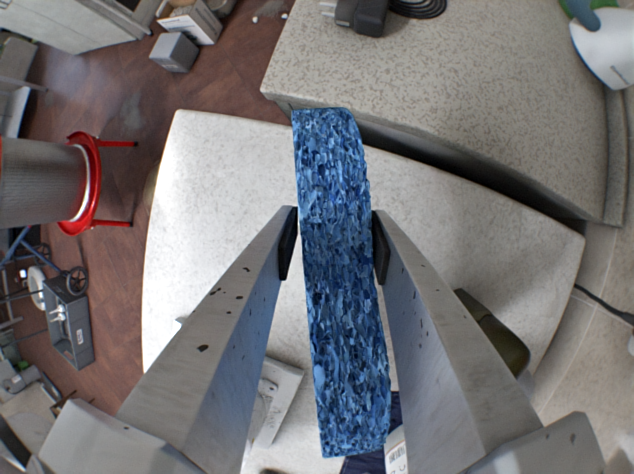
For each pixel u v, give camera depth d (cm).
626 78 8.4
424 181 25.9
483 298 26.3
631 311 13.2
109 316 134.0
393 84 23.7
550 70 20.4
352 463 30.6
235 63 109.1
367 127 30.5
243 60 108.5
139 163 119.9
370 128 30.5
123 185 122.4
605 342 16.3
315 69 24.4
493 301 26.1
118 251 127.1
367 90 24.1
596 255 22.8
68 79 122.9
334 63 24.1
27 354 175.7
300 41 24.2
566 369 21.9
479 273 26.1
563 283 24.6
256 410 25.7
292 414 30.6
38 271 136.6
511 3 19.6
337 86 24.4
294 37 24.2
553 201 27.3
